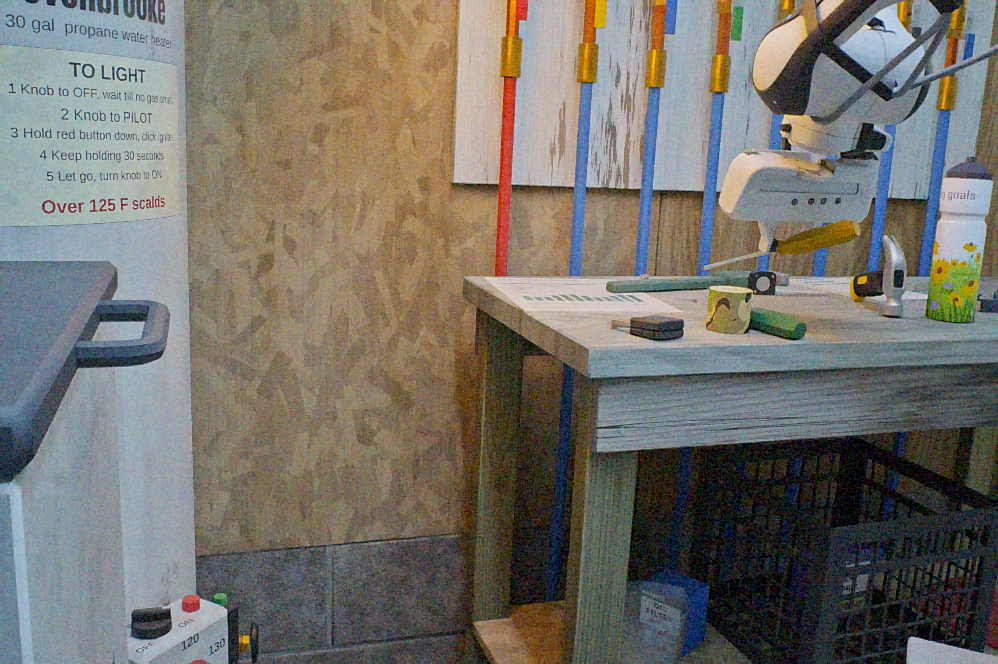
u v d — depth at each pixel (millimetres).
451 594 1664
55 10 849
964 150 1791
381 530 1598
